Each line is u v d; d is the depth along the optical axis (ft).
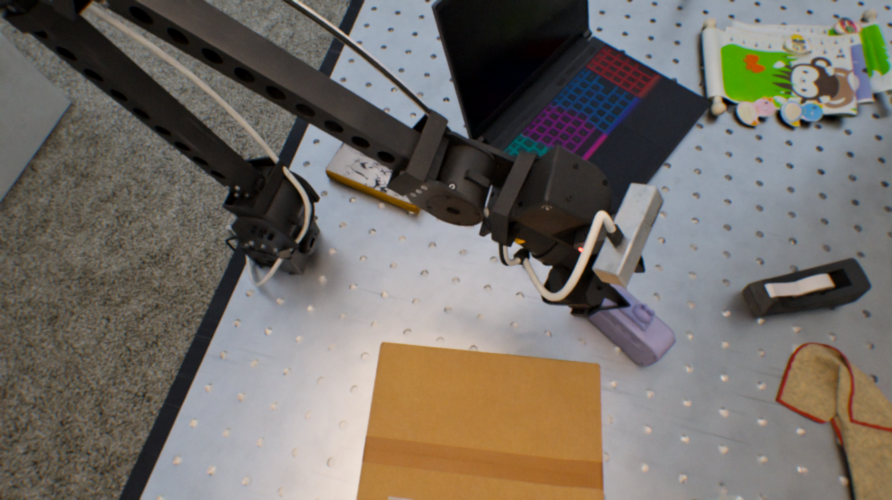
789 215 2.811
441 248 2.716
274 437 2.324
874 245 2.690
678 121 2.974
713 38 3.221
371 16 3.462
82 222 6.150
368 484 1.993
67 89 7.046
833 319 2.523
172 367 5.392
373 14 3.470
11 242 6.048
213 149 1.916
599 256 1.421
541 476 1.992
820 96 3.062
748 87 3.106
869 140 2.974
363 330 2.532
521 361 2.187
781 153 2.944
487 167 1.602
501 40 2.686
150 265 5.897
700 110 3.006
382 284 2.634
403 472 2.010
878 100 3.098
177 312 5.650
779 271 2.635
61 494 4.888
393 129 1.498
